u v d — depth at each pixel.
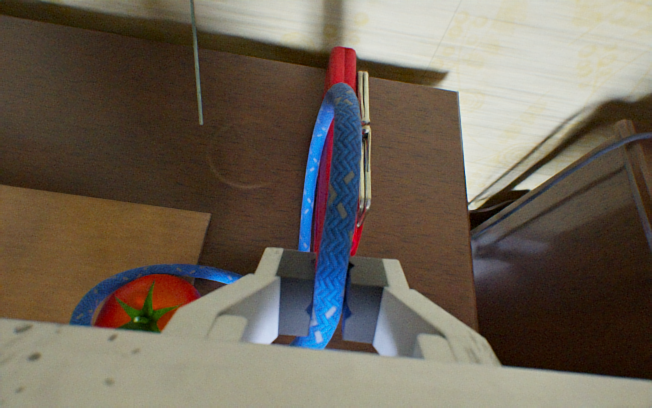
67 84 0.284
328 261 0.085
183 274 0.220
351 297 0.081
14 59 0.288
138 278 0.190
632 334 0.321
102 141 0.266
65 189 0.247
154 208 0.245
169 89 0.294
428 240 0.264
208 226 0.248
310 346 0.094
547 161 0.488
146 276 0.190
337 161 0.089
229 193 0.261
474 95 0.387
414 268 0.254
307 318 0.084
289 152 0.282
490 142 0.462
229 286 0.073
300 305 0.083
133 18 0.340
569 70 0.344
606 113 0.392
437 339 0.062
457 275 0.256
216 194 0.259
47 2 0.334
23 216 0.232
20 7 0.342
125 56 0.303
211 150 0.274
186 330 0.058
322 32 0.333
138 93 0.289
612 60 0.329
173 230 0.240
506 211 0.548
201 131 0.281
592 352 0.360
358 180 0.089
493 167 0.515
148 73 0.298
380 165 0.288
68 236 0.230
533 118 0.411
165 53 0.310
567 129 0.423
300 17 0.321
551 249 0.439
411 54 0.346
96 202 0.242
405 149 0.298
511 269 0.515
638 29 0.298
